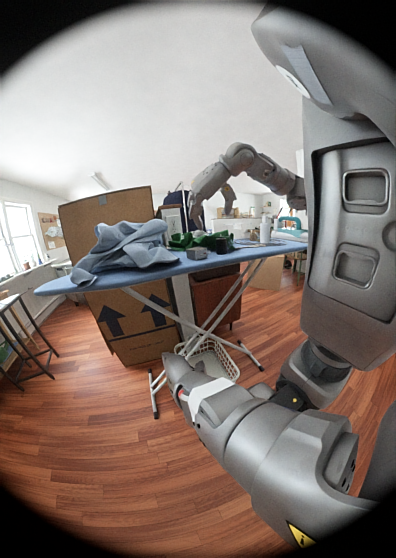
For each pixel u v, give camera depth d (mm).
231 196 280
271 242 594
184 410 112
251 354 962
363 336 68
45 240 1722
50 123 465
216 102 793
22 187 1024
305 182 90
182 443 462
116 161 1685
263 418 54
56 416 448
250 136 1398
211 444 58
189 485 266
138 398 704
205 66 386
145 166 2163
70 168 1345
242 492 217
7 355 579
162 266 365
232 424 59
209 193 244
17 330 926
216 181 227
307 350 177
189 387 126
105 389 733
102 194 537
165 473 314
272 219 5479
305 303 127
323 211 81
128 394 723
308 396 141
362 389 450
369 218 50
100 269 379
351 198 61
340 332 94
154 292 815
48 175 1210
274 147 1620
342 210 66
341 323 87
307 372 159
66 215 488
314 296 108
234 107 854
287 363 190
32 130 404
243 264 3106
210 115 997
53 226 1790
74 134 761
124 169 2062
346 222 66
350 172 50
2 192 684
